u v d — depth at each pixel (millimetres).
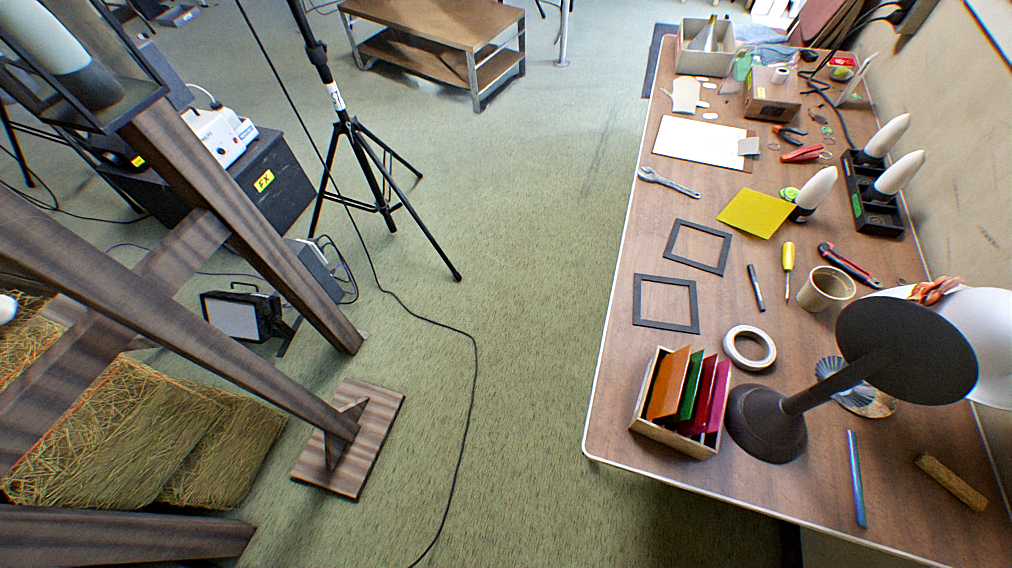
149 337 741
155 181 1784
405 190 2321
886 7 1465
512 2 3706
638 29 3341
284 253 1209
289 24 3570
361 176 2400
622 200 2225
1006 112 903
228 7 3800
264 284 1968
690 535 1336
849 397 594
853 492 729
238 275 2004
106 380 1064
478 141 2560
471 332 1786
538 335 1768
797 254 1035
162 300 706
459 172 2397
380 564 1315
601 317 1811
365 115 2756
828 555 1110
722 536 1332
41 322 1175
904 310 445
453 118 2708
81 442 980
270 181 1981
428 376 1675
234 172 1806
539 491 1421
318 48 1301
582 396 1609
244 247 1106
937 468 734
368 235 2131
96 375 828
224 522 1274
